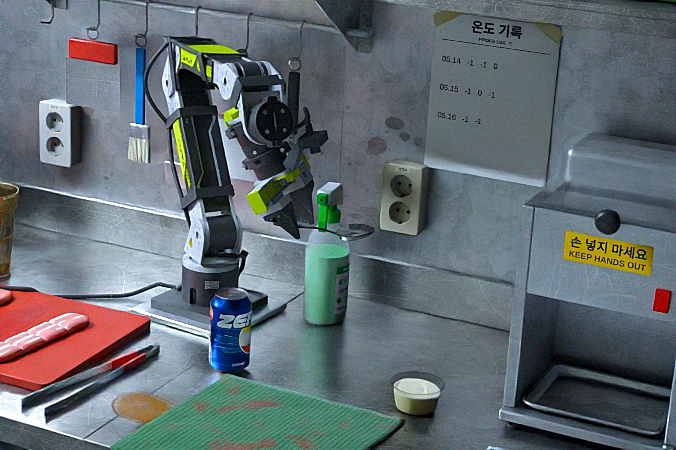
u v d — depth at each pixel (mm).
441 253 2391
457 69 2287
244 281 2518
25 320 2253
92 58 2499
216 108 2340
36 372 2070
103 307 2325
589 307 2118
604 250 1887
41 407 1995
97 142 2639
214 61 2169
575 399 2044
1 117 2721
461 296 2380
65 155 2633
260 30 2429
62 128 2637
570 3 1907
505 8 1948
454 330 2352
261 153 2125
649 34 1872
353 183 2429
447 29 2277
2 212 2404
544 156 2262
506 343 2311
